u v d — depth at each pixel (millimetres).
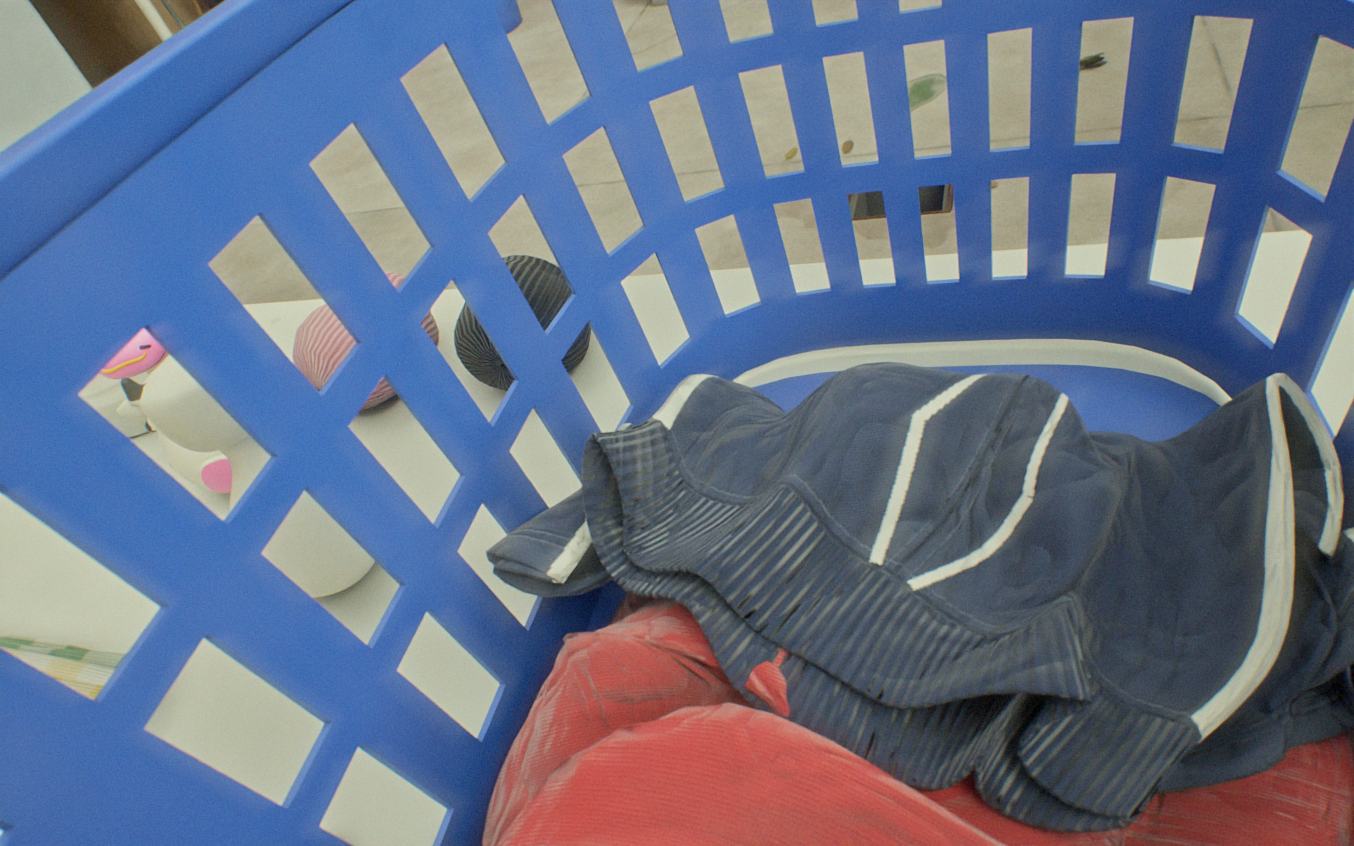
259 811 222
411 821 322
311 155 262
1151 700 248
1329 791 243
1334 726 252
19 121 2680
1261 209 322
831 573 277
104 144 209
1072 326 402
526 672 323
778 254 419
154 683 203
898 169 383
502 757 306
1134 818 207
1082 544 253
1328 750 251
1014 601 260
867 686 249
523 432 465
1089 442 270
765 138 2238
